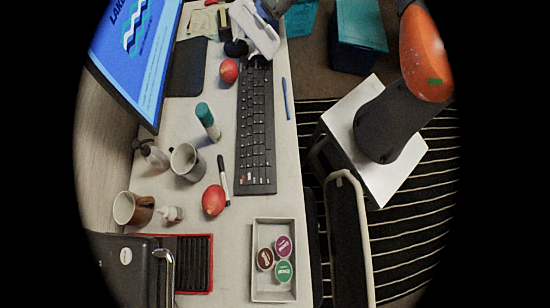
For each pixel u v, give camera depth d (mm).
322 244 790
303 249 491
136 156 582
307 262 480
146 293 216
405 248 1126
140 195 495
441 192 1231
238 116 600
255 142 566
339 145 716
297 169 561
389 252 1125
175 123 617
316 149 1128
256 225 492
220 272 475
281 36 734
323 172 1083
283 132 600
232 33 711
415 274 1065
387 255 1120
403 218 1190
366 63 1434
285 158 572
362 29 1329
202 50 698
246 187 527
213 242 499
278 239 457
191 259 468
